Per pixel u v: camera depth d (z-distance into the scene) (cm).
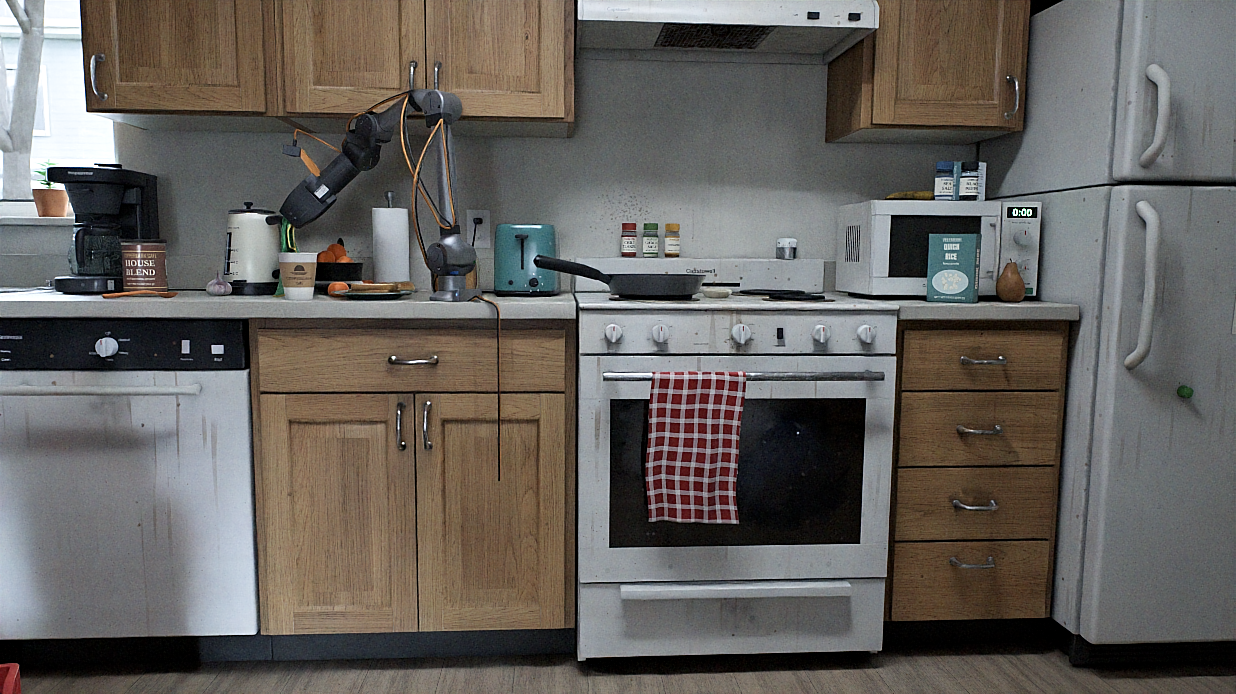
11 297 205.5
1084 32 212.9
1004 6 232.4
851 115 242.5
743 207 267.1
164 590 207.0
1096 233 208.2
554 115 227.3
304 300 203.4
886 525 212.4
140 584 206.4
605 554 208.2
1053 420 217.4
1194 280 201.5
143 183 234.4
